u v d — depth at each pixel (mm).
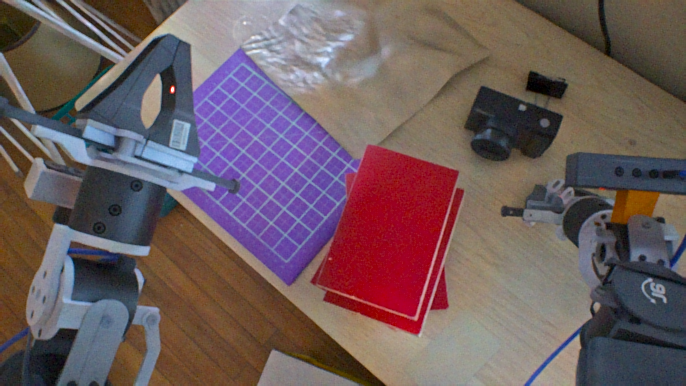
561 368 578
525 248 627
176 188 375
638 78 701
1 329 1359
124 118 335
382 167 581
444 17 742
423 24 735
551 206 546
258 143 689
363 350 595
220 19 767
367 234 558
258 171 675
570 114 687
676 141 667
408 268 545
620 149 666
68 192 370
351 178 630
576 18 729
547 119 614
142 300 1370
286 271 627
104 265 340
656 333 338
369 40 731
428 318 604
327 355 1300
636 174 424
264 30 753
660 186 423
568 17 737
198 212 662
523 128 622
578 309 599
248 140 691
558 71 710
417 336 546
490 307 605
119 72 743
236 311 1349
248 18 765
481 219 642
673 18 624
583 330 421
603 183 425
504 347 589
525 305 604
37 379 320
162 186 348
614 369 327
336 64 718
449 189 570
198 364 1306
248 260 637
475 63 721
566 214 527
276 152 683
